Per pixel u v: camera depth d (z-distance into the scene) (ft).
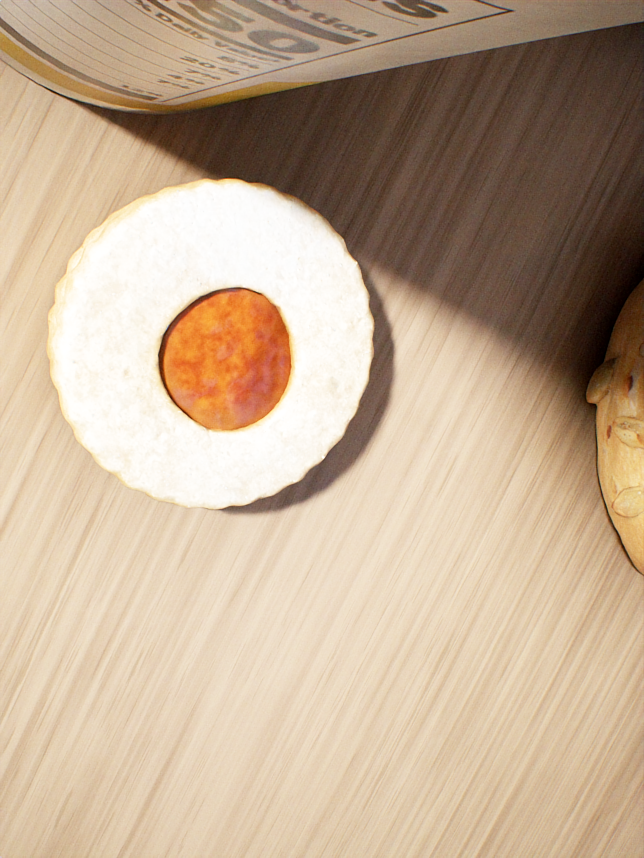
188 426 0.454
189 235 0.430
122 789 0.551
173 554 0.528
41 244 0.456
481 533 0.619
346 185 0.518
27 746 0.518
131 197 0.469
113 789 0.549
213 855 0.592
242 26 0.246
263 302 0.463
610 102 0.580
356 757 0.622
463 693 0.648
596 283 0.610
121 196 0.467
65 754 0.530
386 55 0.254
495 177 0.557
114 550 0.512
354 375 0.486
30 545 0.491
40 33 0.346
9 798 0.521
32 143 0.442
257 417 0.476
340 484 0.564
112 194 0.465
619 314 0.602
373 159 0.521
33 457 0.481
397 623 0.608
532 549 0.642
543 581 0.654
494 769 0.681
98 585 0.513
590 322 0.615
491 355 0.588
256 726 0.581
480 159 0.550
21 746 0.517
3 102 0.432
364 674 0.607
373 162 0.521
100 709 0.532
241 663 0.565
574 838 0.743
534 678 0.675
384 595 0.598
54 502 0.491
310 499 0.557
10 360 0.464
